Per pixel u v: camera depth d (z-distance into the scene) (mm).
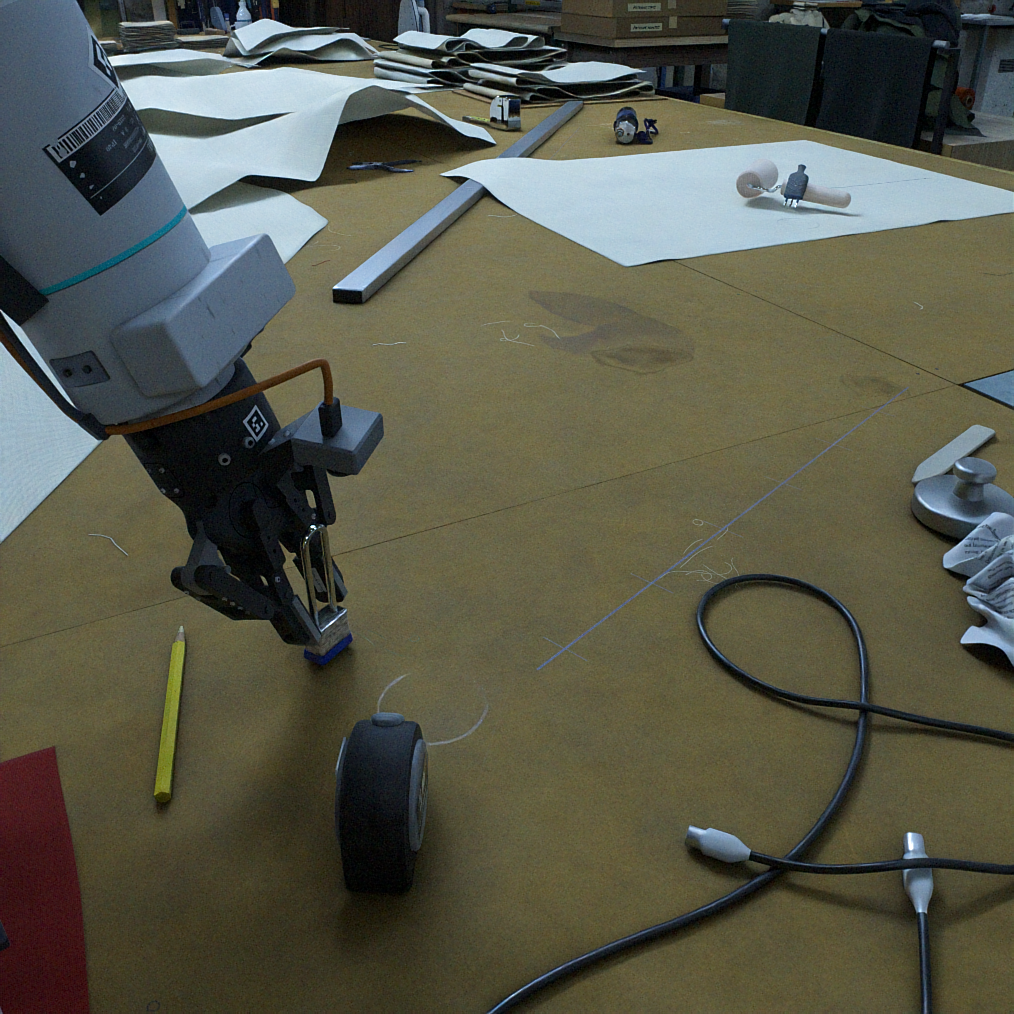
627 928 431
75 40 386
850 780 501
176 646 595
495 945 424
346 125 2427
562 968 408
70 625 626
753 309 1173
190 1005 398
